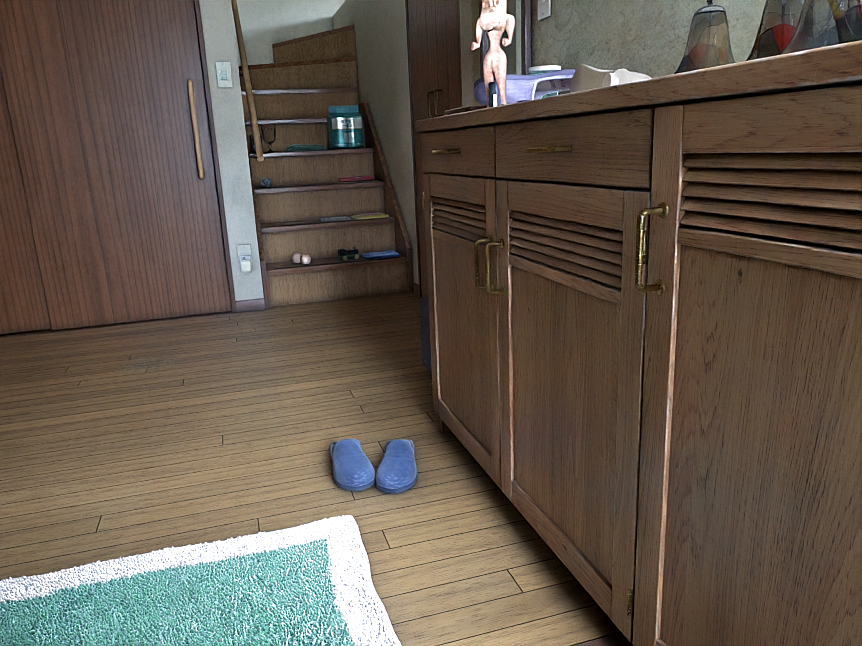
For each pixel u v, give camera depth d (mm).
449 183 1563
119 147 3230
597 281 1000
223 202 3406
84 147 3187
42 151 3141
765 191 667
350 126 4228
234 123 3340
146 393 2389
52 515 1589
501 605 1208
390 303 3600
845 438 608
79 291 3328
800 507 668
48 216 3211
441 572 1309
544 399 1215
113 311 3396
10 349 3046
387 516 1517
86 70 3116
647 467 908
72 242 3268
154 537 1477
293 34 5228
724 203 724
